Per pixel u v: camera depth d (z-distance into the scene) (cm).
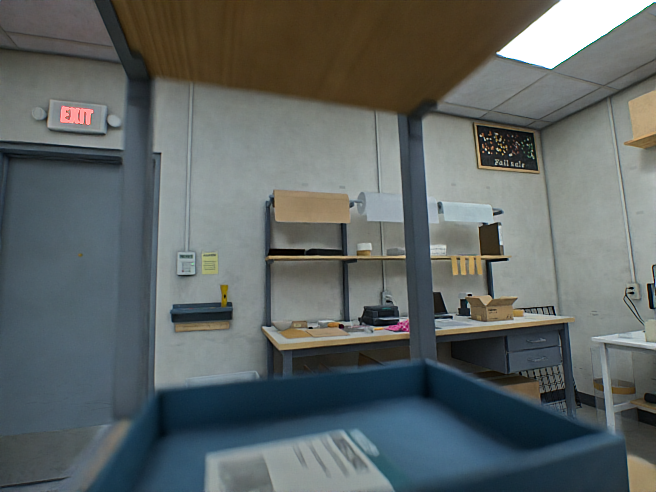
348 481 24.6
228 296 227.1
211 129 237.0
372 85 47.7
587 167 297.5
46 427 198.1
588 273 296.1
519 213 320.5
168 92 230.6
